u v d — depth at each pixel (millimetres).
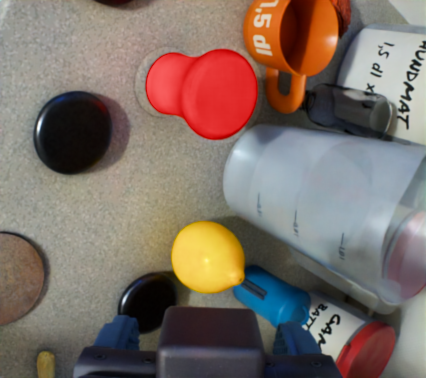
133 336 229
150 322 433
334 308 548
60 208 362
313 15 426
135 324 230
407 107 438
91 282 397
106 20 340
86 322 405
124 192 392
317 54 430
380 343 523
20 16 302
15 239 342
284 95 428
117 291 416
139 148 389
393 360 591
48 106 324
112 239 398
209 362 140
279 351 228
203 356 139
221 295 495
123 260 410
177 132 406
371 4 509
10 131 322
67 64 333
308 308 464
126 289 414
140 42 362
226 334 150
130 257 414
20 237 344
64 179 357
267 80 438
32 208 348
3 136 320
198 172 432
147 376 165
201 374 140
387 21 534
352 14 494
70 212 368
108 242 396
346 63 494
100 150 356
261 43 397
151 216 415
